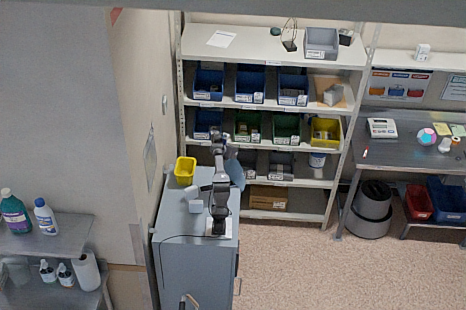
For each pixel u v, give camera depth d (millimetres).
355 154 3249
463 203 3705
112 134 1808
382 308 3338
